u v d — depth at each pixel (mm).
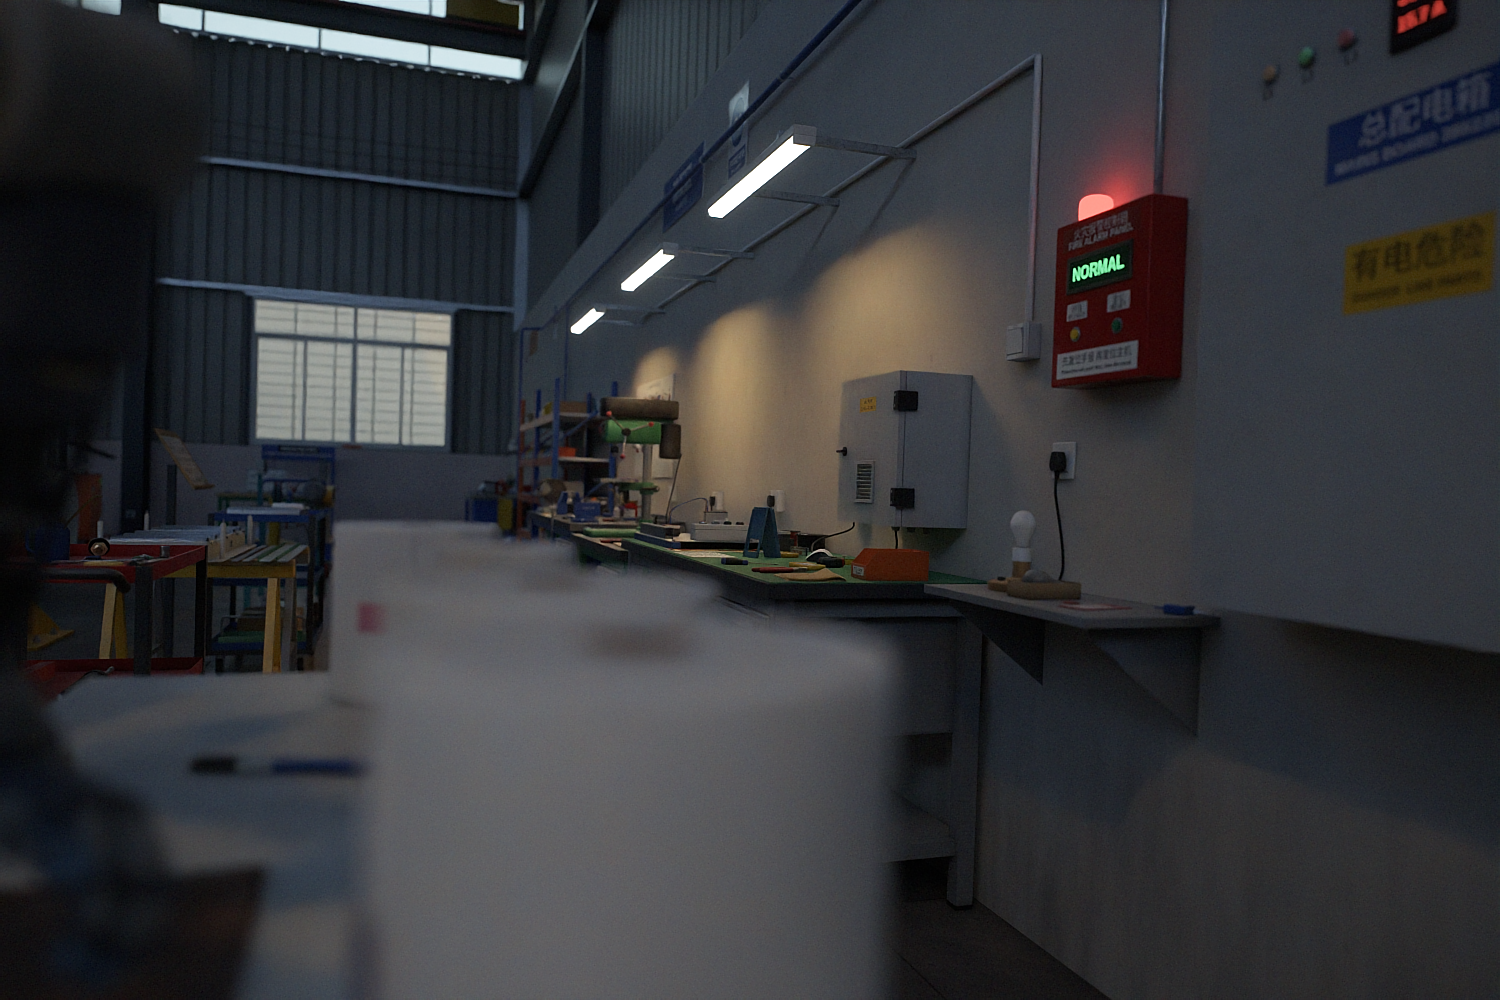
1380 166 1458
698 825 317
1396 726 1627
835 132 3848
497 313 15500
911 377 2811
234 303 14387
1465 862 1517
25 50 441
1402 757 1616
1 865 720
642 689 317
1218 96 1755
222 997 542
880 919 380
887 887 2848
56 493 543
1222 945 1957
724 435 5090
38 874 451
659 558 3560
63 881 441
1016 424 2660
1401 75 1431
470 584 612
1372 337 1464
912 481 2821
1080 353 2264
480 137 15351
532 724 314
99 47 466
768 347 4502
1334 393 1521
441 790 327
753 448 4661
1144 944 2160
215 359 14333
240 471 14318
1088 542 2369
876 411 2936
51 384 500
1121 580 2257
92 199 489
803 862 335
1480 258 1318
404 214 15063
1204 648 2020
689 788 316
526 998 315
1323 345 1542
